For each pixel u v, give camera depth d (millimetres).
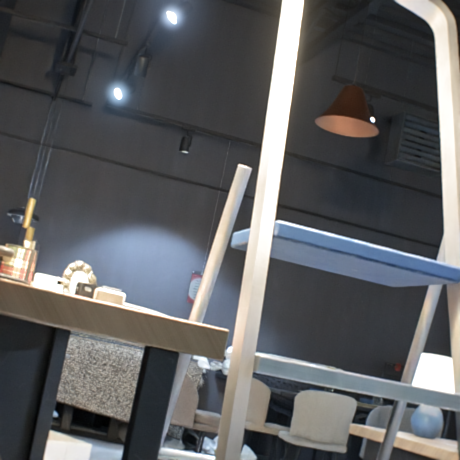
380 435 3310
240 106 9393
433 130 9404
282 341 9273
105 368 7214
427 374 3435
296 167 9507
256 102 9449
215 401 9005
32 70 8795
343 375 1358
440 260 1680
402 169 9872
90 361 7185
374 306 9612
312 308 9404
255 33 9524
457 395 1412
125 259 8885
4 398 2347
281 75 1576
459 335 1505
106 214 8874
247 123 9396
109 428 7563
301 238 1448
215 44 9381
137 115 9063
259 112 9447
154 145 9084
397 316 9680
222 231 1573
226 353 8937
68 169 8807
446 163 1671
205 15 9381
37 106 8776
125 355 7289
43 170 8734
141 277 8914
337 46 9791
